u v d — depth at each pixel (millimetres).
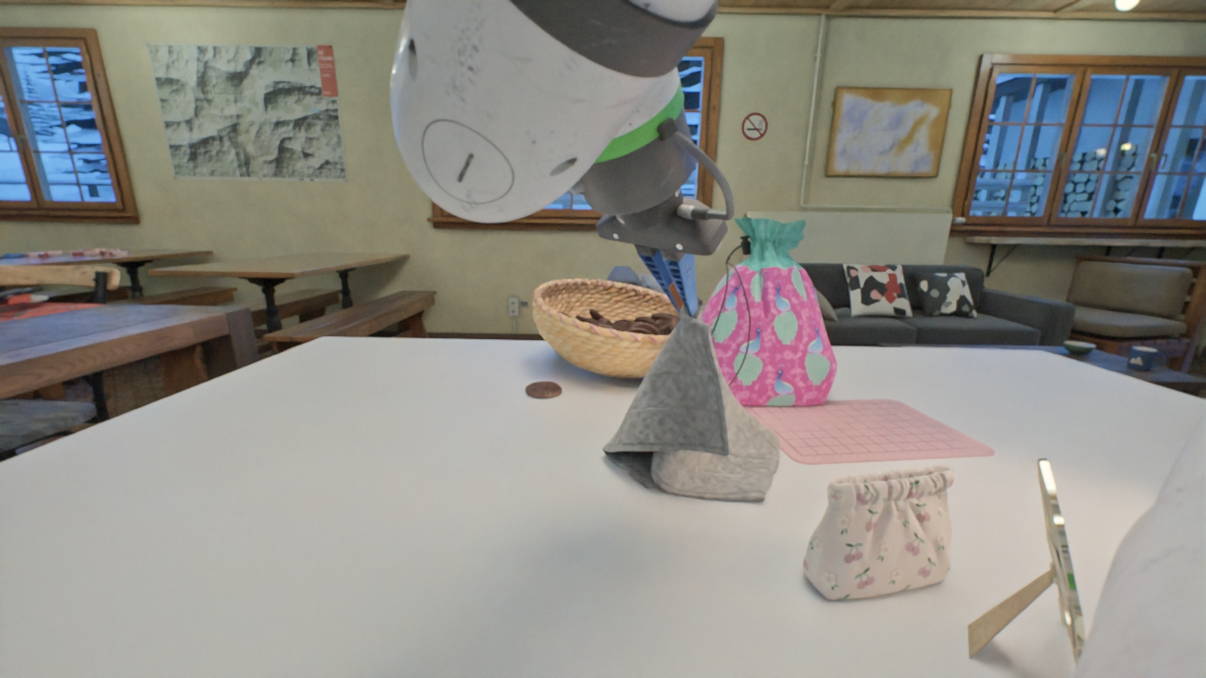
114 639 362
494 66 178
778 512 535
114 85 3712
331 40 3616
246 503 536
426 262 4037
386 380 949
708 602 406
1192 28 3570
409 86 206
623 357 875
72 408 1451
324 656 351
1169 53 3614
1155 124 3716
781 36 3578
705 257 4002
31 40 3606
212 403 819
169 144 3815
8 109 3731
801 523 516
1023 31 3587
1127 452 694
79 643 358
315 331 2531
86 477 583
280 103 3730
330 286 4098
